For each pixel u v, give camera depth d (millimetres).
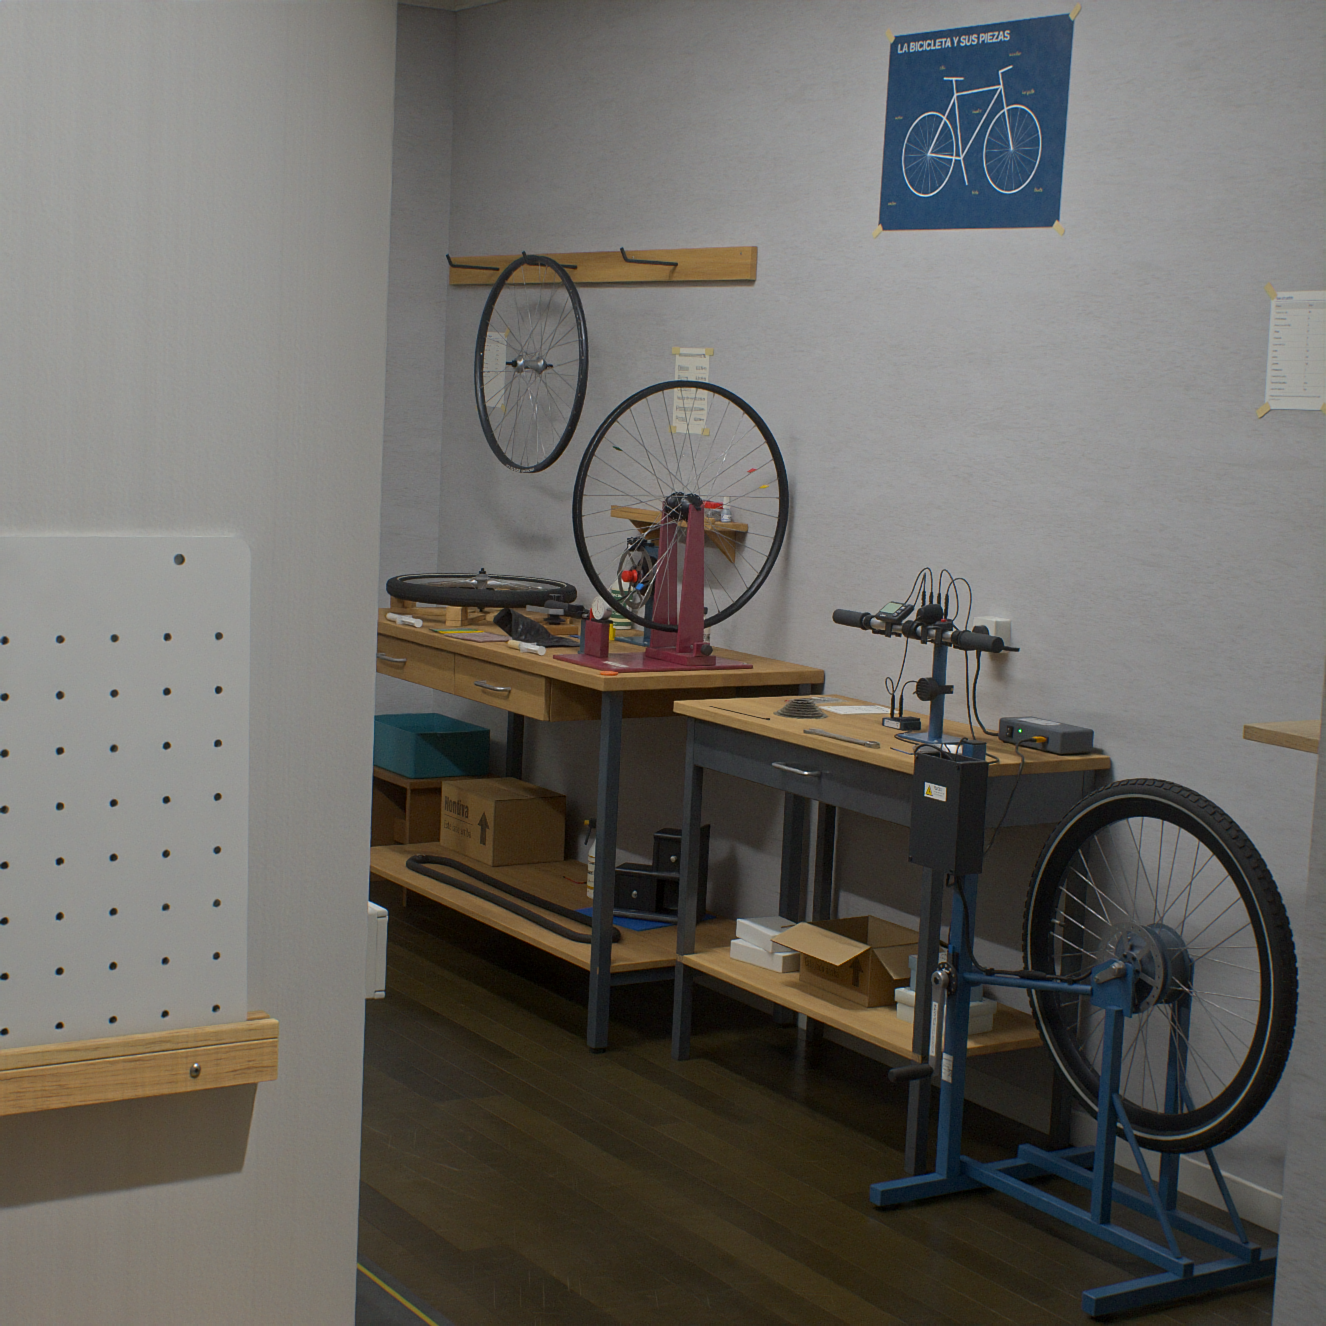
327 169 1585
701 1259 4066
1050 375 4789
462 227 6879
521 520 6631
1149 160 4540
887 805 4586
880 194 5236
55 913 1531
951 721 5052
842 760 4703
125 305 1522
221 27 1533
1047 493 4806
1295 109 4232
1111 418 4645
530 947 6213
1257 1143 4372
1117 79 4607
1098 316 4668
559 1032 5425
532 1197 4332
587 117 6276
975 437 4989
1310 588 4231
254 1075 1607
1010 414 4894
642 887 5695
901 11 5160
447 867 6204
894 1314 3864
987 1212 4365
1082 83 4689
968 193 4986
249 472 1582
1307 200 4214
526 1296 3868
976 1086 5030
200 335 1552
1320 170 4187
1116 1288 3909
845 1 5326
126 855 1554
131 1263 1608
